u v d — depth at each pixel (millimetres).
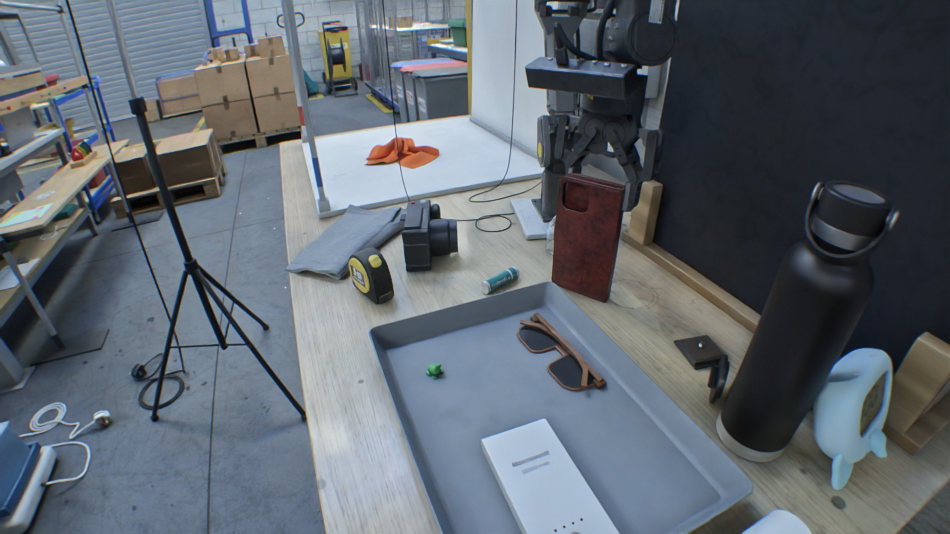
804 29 421
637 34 411
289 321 1864
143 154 2886
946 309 344
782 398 346
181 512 1109
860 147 397
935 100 324
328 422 456
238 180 3417
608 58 480
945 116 319
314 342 565
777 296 332
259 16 6668
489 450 402
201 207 2983
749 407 374
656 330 566
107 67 6014
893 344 395
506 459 393
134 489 1156
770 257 528
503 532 349
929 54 320
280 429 1381
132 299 2023
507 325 580
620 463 400
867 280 284
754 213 539
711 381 446
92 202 2714
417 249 683
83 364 1615
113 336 1776
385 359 525
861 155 397
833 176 431
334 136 1371
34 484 1069
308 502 1164
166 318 1889
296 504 1157
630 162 520
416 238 673
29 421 1341
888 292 394
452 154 1163
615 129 521
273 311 1927
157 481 1188
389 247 772
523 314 598
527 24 1032
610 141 522
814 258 301
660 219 704
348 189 978
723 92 543
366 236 759
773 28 454
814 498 350
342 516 366
